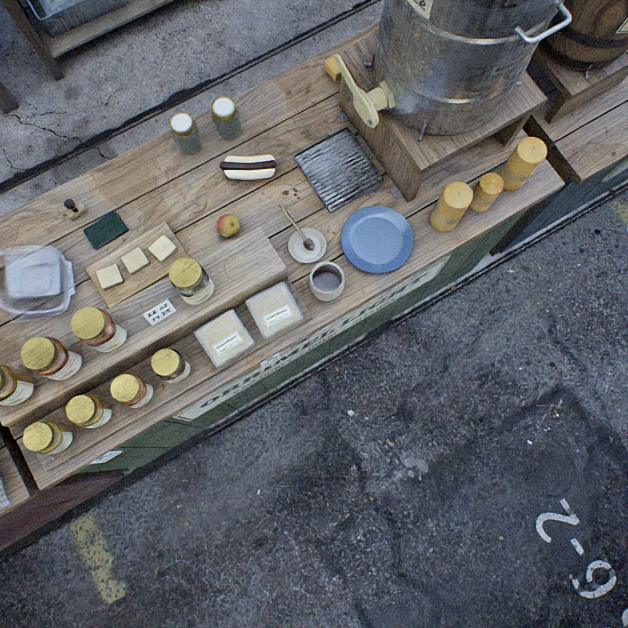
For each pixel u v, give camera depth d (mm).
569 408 2191
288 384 2210
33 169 2421
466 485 2123
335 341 1909
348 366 2227
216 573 2049
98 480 1781
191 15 2604
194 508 2101
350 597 2032
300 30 2588
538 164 1343
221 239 1435
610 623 2017
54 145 2448
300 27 2592
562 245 2348
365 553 2066
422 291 1980
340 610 2022
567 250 2343
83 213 1448
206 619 2014
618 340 2255
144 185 1470
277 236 1438
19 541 2073
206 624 2010
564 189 1689
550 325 2268
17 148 2444
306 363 2002
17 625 2009
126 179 1473
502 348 2246
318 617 2017
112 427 1305
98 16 2427
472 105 1172
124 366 1304
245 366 1359
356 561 2060
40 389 1235
